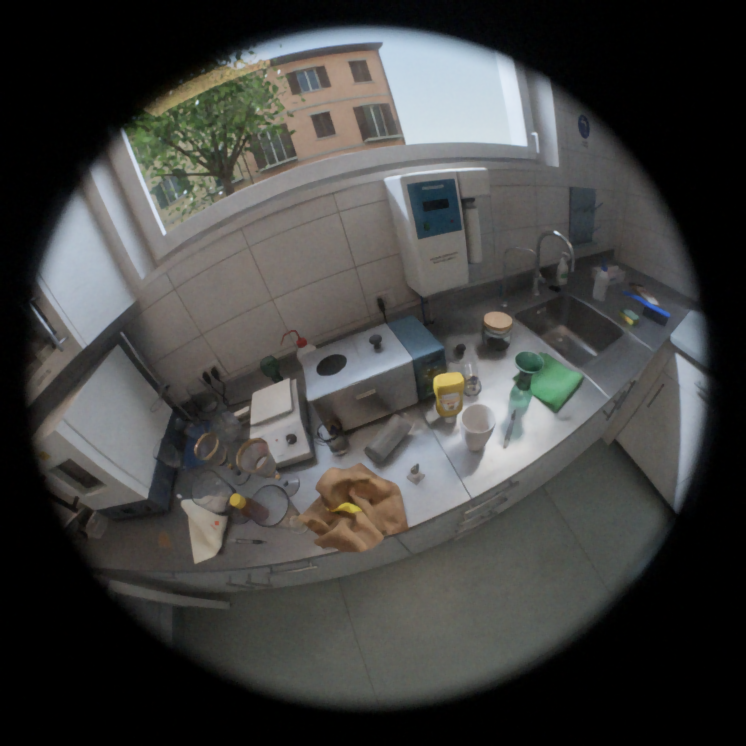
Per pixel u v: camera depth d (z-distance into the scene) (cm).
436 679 52.0
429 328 96.2
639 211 72.8
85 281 36.4
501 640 58.6
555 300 93.2
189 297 68.6
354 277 83.3
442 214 62.4
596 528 79.2
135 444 55.7
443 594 86.6
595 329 81.8
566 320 98.9
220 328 79.0
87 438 37.4
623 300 77.4
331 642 75.4
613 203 83.9
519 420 57.3
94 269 39.8
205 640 72.1
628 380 51.0
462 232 67.3
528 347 74.9
